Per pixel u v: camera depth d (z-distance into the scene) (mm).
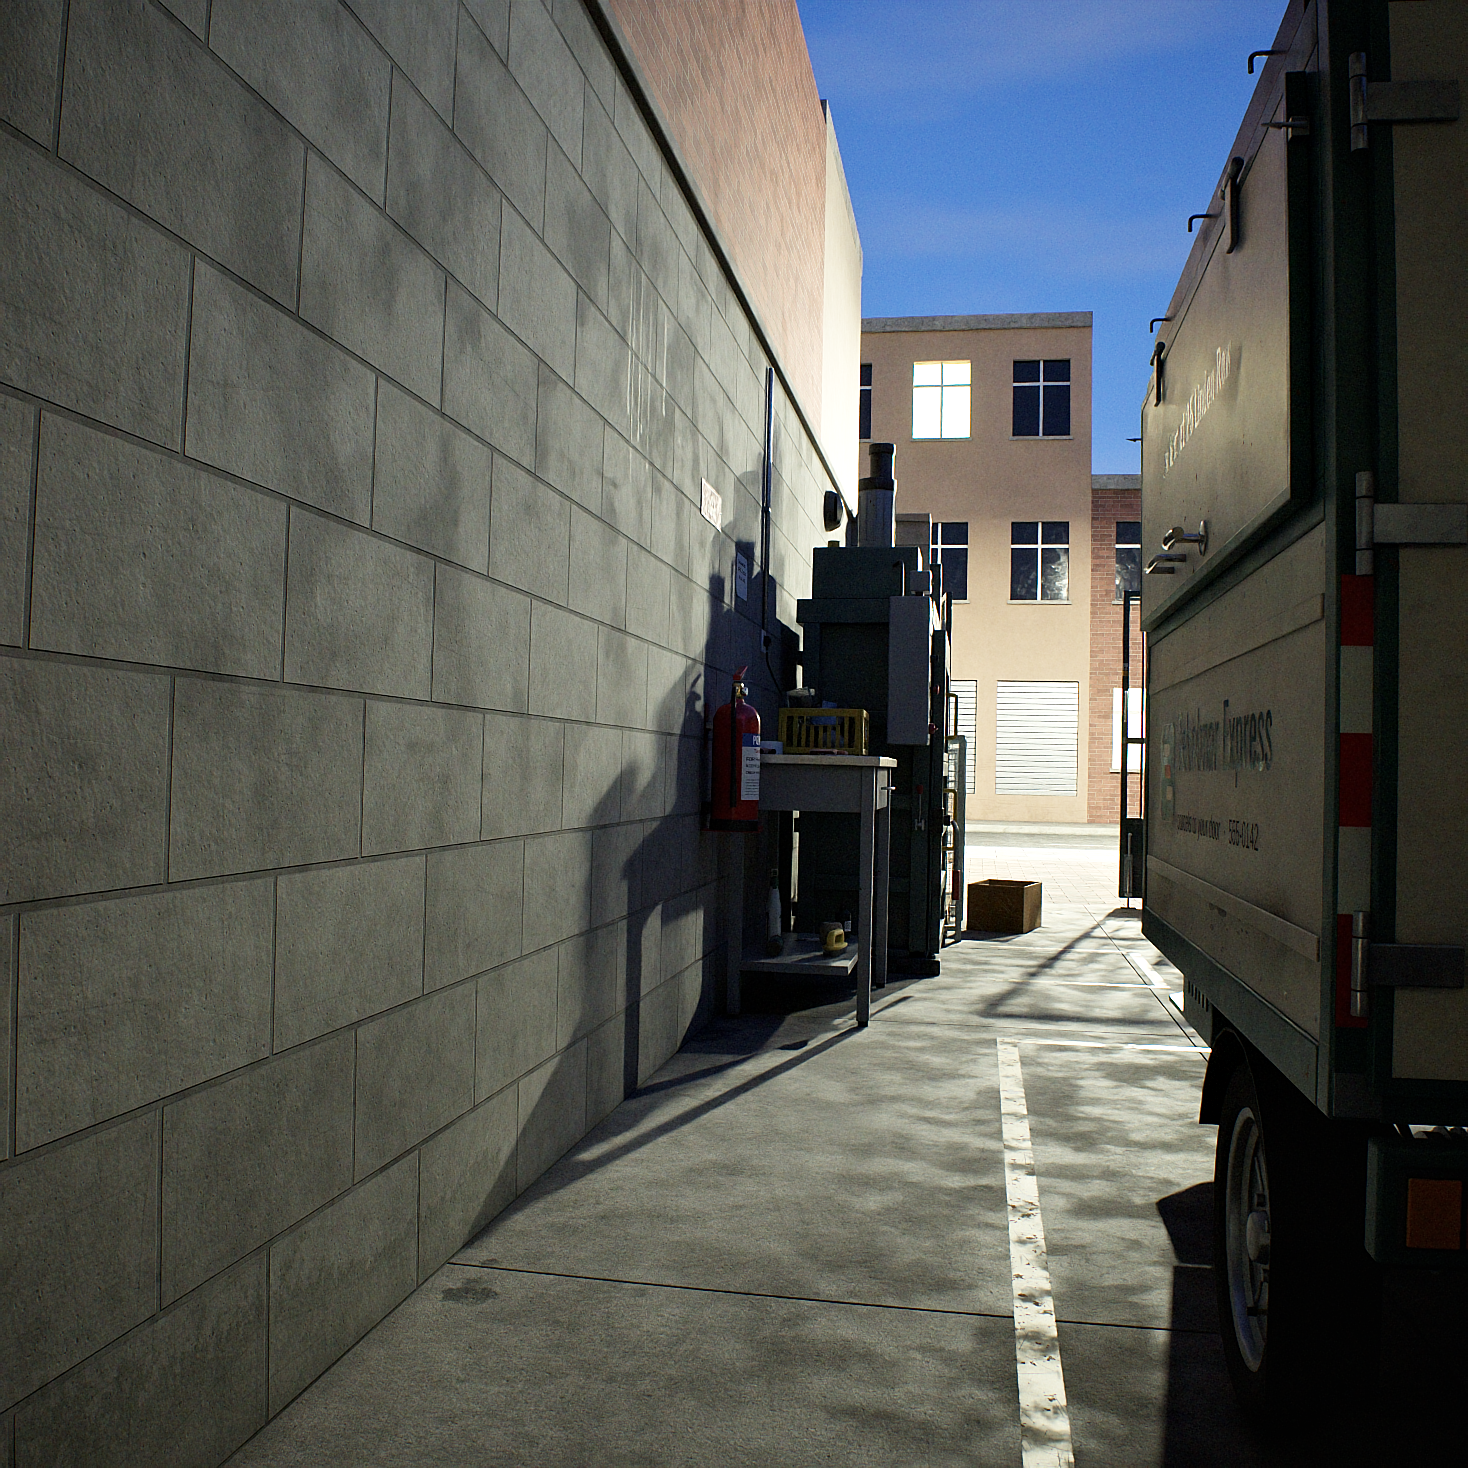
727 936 4530
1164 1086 3481
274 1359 1595
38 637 1175
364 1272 1839
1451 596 1131
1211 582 1819
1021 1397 1708
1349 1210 1430
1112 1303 2025
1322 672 1231
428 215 1990
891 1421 1640
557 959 2689
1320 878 1223
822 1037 4054
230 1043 1499
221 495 1462
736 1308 1987
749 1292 2050
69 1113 1223
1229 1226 1811
